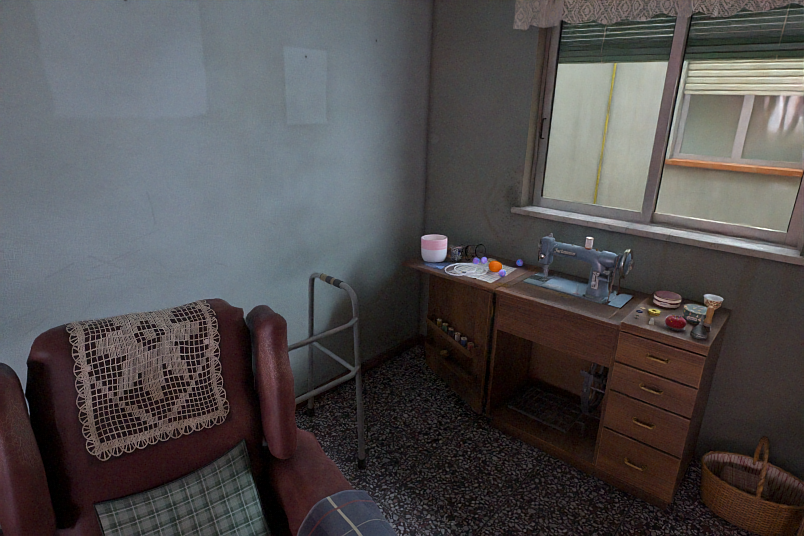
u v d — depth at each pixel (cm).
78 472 114.3
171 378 124.7
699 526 198.4
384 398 277.0
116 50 164.9
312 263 251.5
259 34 202.0
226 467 128.5
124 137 172.7
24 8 144.8
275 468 139.4
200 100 189.8
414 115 285.1
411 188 297.9
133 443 119.6
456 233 299.9
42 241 161.2
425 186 307.4
